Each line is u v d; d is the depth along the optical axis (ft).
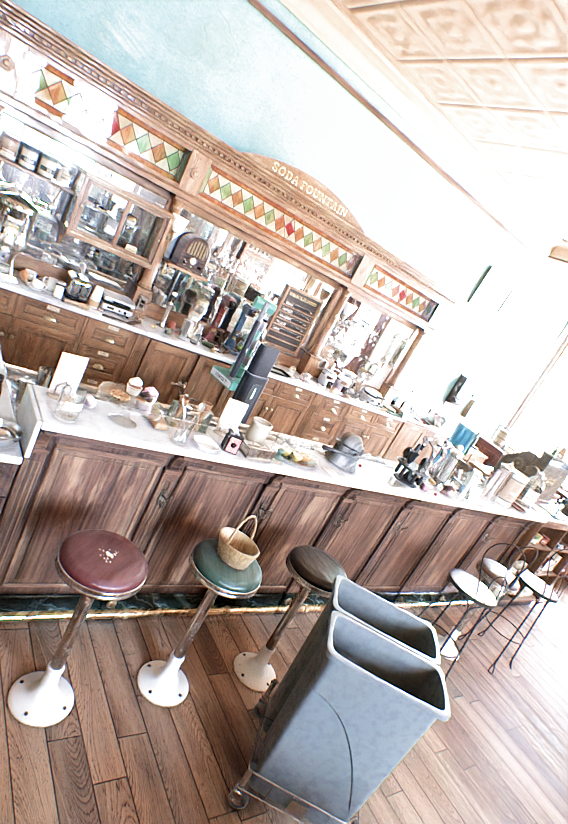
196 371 15.550
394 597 13.396
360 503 10.637
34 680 7.050
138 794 6.506
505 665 13.847
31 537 7.275
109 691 7.570
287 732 6.531
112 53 12.153
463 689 11.931
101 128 12.707
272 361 14.491
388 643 6.851
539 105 12.859
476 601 10.499
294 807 6.729
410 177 17.814
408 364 22.560
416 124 16.788
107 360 14.079
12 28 10.592
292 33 13.705
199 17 12.615
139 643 8.615
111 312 14.132
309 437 19.336
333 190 16.671
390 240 18.756
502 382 26.697
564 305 25.925
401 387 23.100
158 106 12.346
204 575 6.995
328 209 16.018
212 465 8.191
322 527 10.483
